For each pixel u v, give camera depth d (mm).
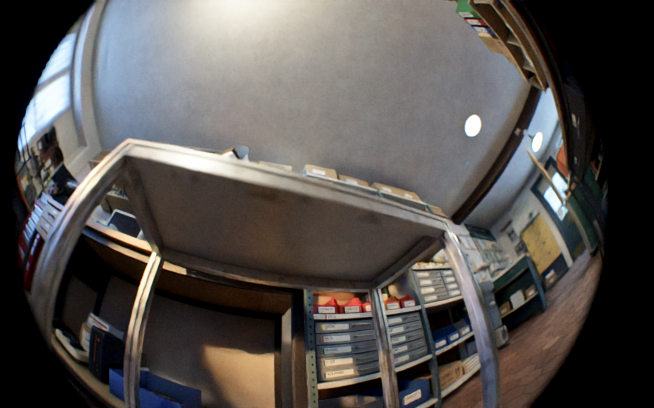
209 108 1500
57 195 545
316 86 1452
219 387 623
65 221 94
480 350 204
